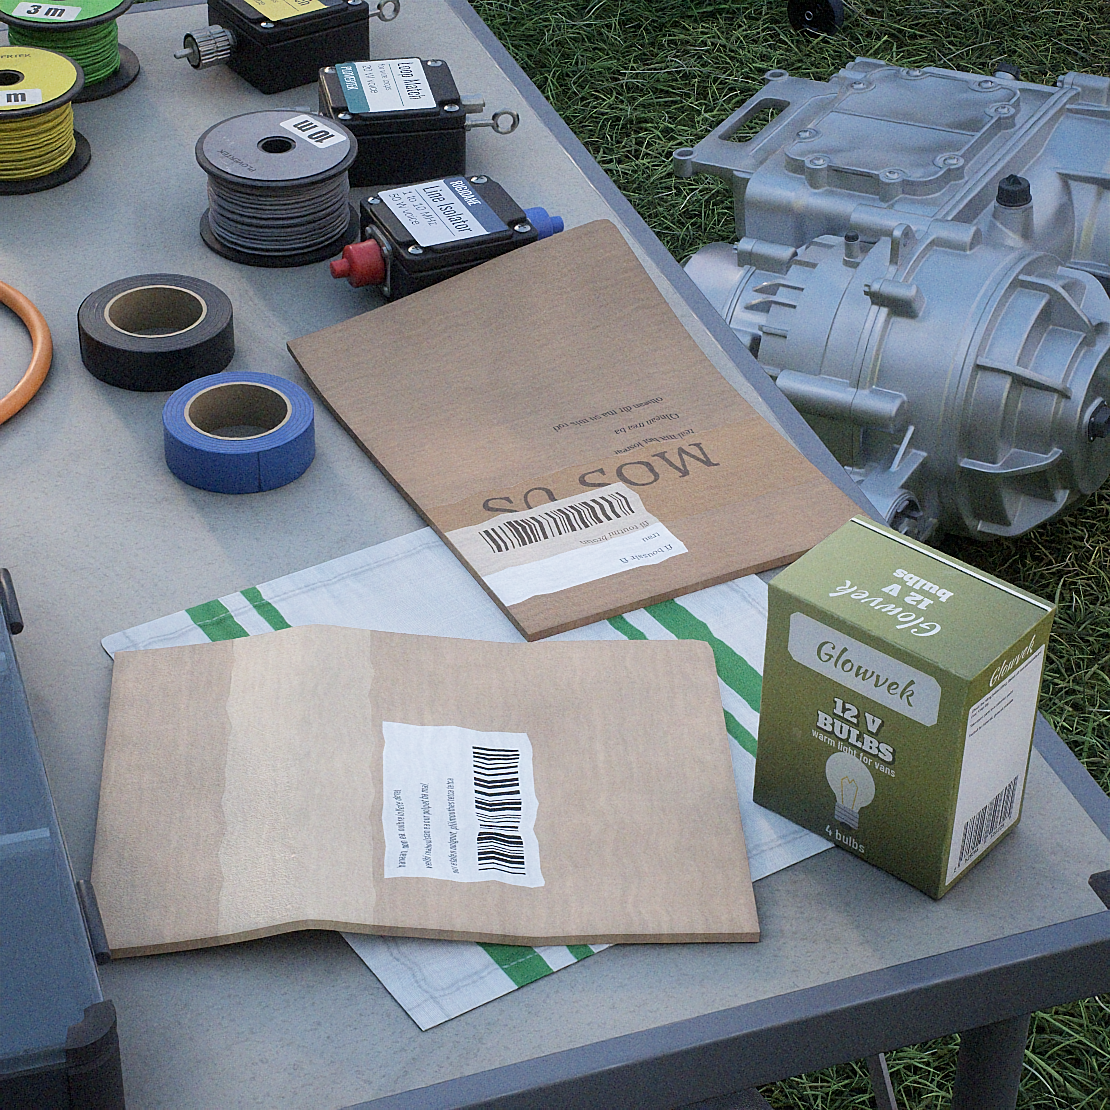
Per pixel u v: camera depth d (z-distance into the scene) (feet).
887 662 2.788
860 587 2.842
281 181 3.866
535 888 2.883
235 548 3.387
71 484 3.490
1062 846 2.978
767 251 7.386
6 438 3.571
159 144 4.227
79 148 4.194
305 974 2.799
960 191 7.318
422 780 2.995
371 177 4.124
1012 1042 3.092
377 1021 2.749
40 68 4.131
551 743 3.071
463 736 3.066
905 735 2.818
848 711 2.855
